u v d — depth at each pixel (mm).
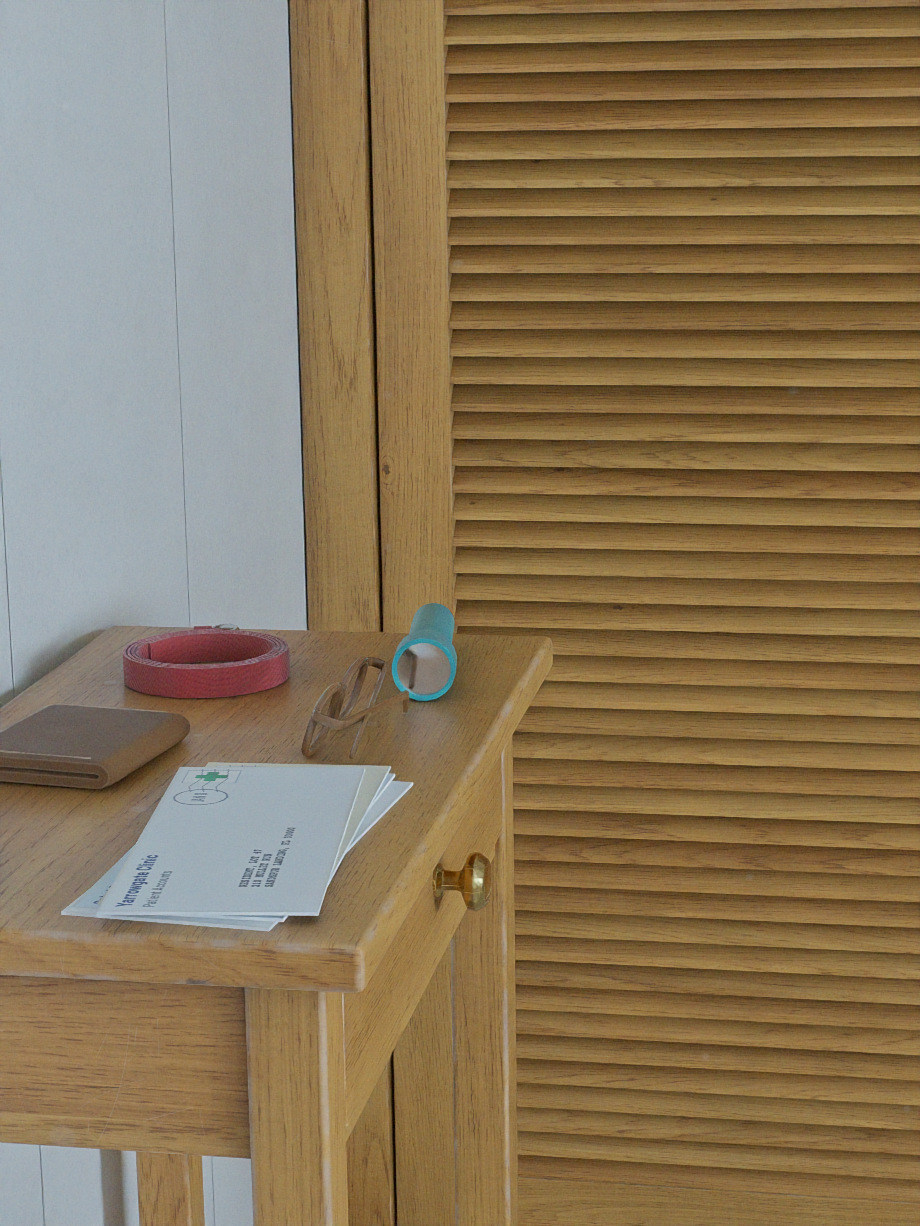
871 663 2380
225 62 2113
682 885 2447
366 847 1297
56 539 1724
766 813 2415
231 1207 2220
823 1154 2493
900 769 2382
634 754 2426
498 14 2314
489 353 2364
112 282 1830
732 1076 2491
